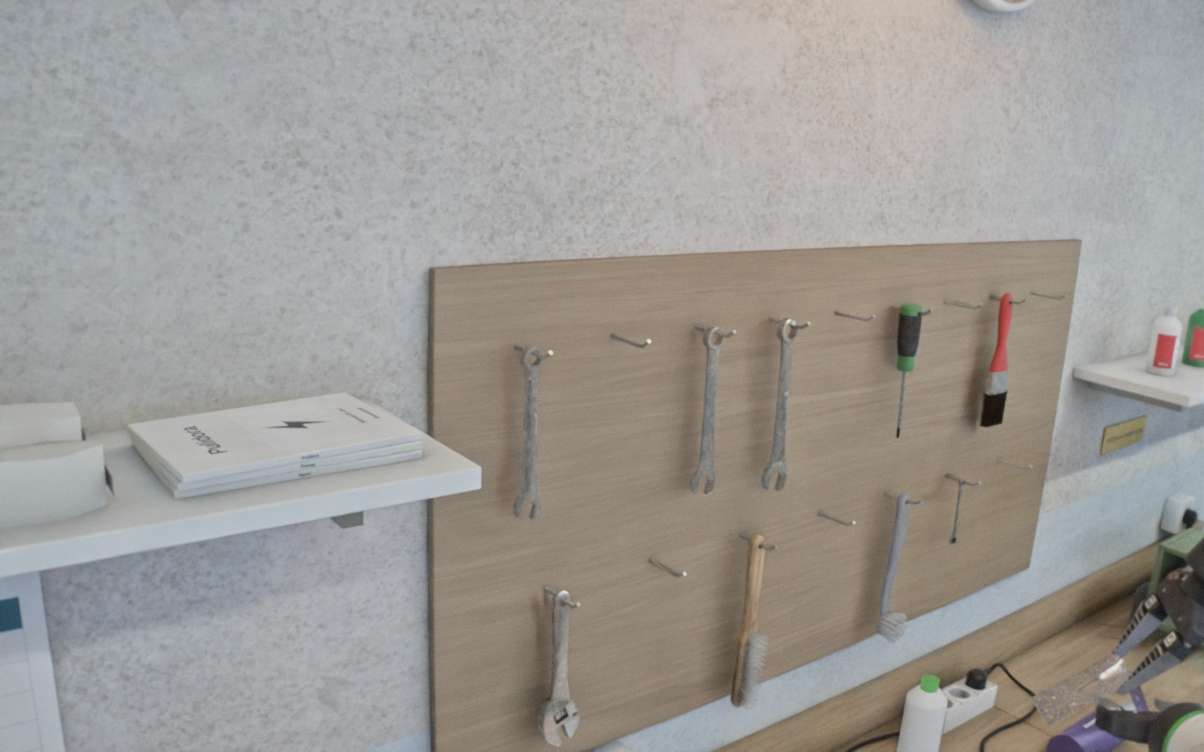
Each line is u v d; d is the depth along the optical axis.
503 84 1.062
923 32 1.446
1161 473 2.338
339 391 1.031
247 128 0.912
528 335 1.133
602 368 1.207
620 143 1.170
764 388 1.383
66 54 0.804
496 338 1.109
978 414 1.728
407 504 1.110
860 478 1.561
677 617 1.385
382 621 1.124
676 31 1.180
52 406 0.801
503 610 1.201
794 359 1.406
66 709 0.926
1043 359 1.824
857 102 1.393
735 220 1.305
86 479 0.712
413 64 0.996
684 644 1.407
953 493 1.737
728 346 1.323
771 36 1.270
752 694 1.434
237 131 0.907
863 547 1.610
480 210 1.081
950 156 1.548
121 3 0.820
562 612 1.208
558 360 1.166
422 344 1.077
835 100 1.366
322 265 0.989
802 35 1.302
